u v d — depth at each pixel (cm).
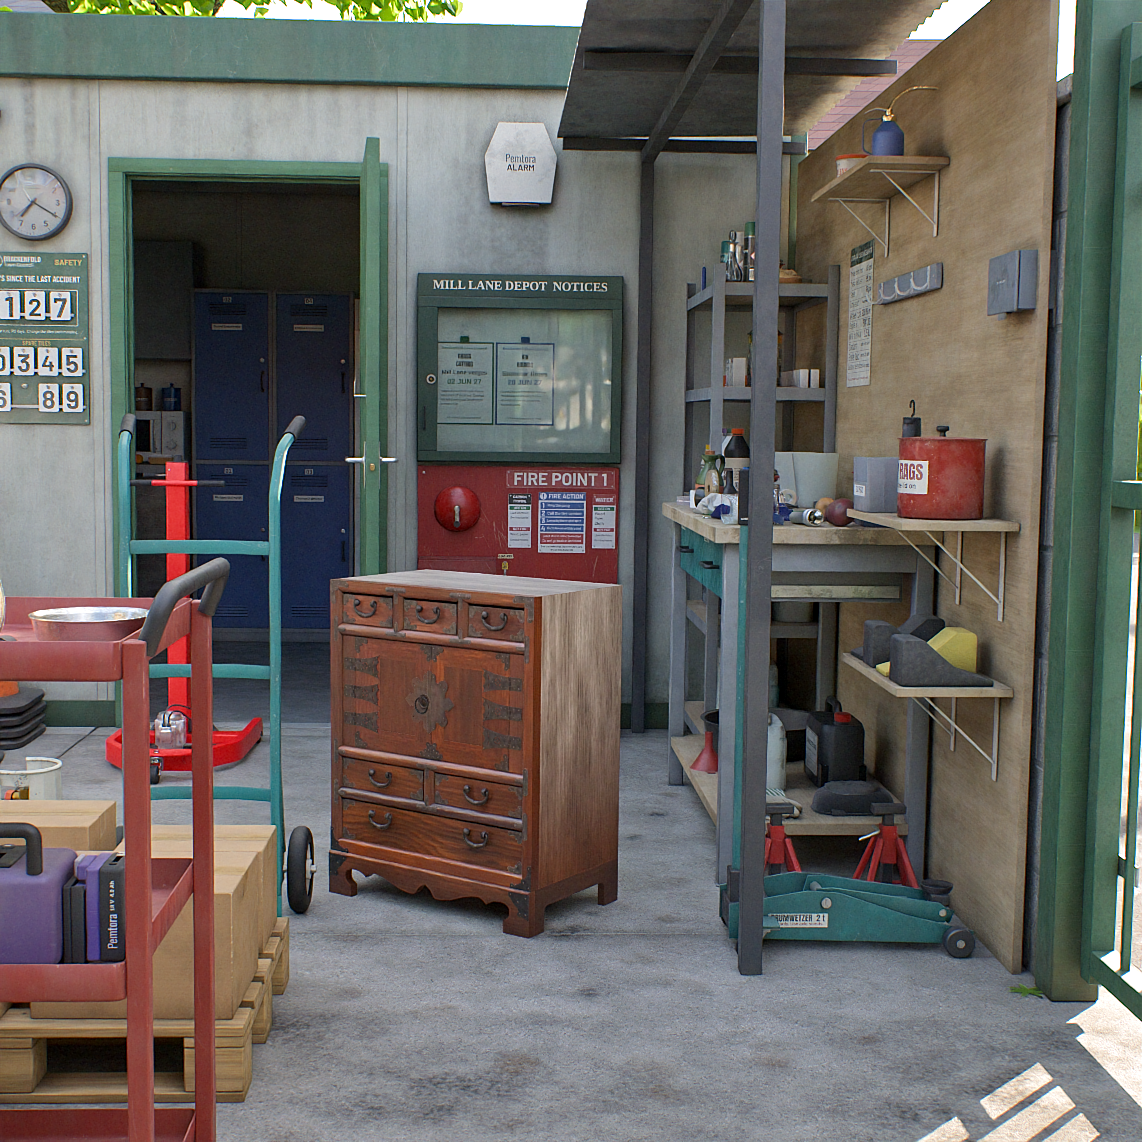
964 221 376.8
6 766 526.8
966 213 375.2
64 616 203.2
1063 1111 270.6
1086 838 316.6
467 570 580.7
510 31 574.8
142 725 176.0
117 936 185.8
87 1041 293.5
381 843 382.4
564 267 588.6
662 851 432.4
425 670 371.0
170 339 827.3
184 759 510.8
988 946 353.9
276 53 571.7
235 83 577.0
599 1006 316.6
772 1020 310.3
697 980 332.1
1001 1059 292.6
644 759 551.1
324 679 710.9
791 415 590.9
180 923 269.7
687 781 517.9
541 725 356.3
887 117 395.3
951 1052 295.5
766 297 322.3
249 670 361.1
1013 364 340.4
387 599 375.8
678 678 507.9
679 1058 291.1
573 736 367.2
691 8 402.4
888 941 350.5
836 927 349.6
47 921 182.7
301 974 332.6
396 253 585.3
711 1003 319.0
